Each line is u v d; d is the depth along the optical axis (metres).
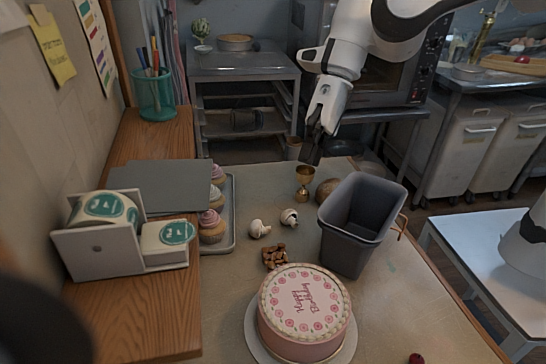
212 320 0.595
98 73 0.598
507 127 1.974
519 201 2.418
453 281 1.808
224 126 1.798
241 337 0.571
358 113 1.808
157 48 1.014
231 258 0.711
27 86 0.357
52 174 0.389
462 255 0.943
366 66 2.107
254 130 1.765
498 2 2.271
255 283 0.661
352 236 0.592
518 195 2.477
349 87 0.657
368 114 1.801
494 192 2.395
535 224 0.856
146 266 0.401
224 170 0.986
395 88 1.759
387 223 0.620
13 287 0.076
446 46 2.327
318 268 0.597
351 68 0.621
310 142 0.644
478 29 2.353
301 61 0.659
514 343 0.798
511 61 1.972
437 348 0.568
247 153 1.920
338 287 0.570
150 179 0.551
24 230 0.321
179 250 0.397
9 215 0.302
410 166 2.247
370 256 0.731
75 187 0.452
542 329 0.776
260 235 0.770
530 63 1.925
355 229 0.794
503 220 1.074
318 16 1.493
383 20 0.527
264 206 0.856
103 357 0.321
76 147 0.469
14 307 0.080
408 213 2.260
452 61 2.053
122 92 0.774
